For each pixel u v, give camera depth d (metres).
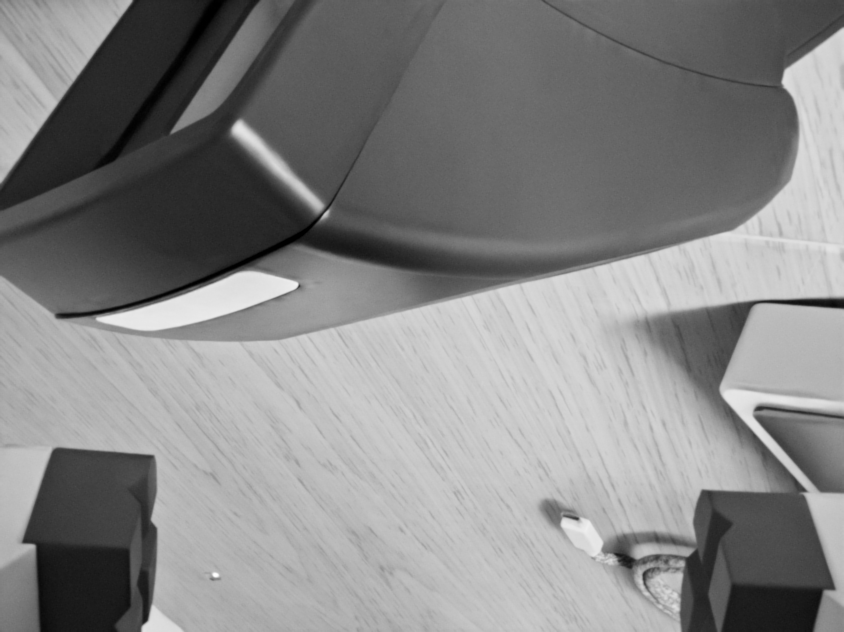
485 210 0.224
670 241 0.248
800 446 0.482
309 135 0.205
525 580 0.770
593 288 0.506
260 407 0.684
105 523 0.149
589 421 0.592
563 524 0.662
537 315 0.533
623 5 0.247
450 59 0.224
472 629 0.868
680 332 0.513
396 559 0.804
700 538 0.162
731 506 0.158
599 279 0.500
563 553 0.722
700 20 0.258
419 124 0.218
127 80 0.273
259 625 1.005
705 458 0.588
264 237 0.210
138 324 0.248
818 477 0.498
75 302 0.246
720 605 0.152
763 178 0.262
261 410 0.686
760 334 0.473
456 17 0.226
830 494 0.162
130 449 0.786
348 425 0.670
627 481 0.629
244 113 0.199
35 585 0.147
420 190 0.217
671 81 0.252
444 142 0.221
